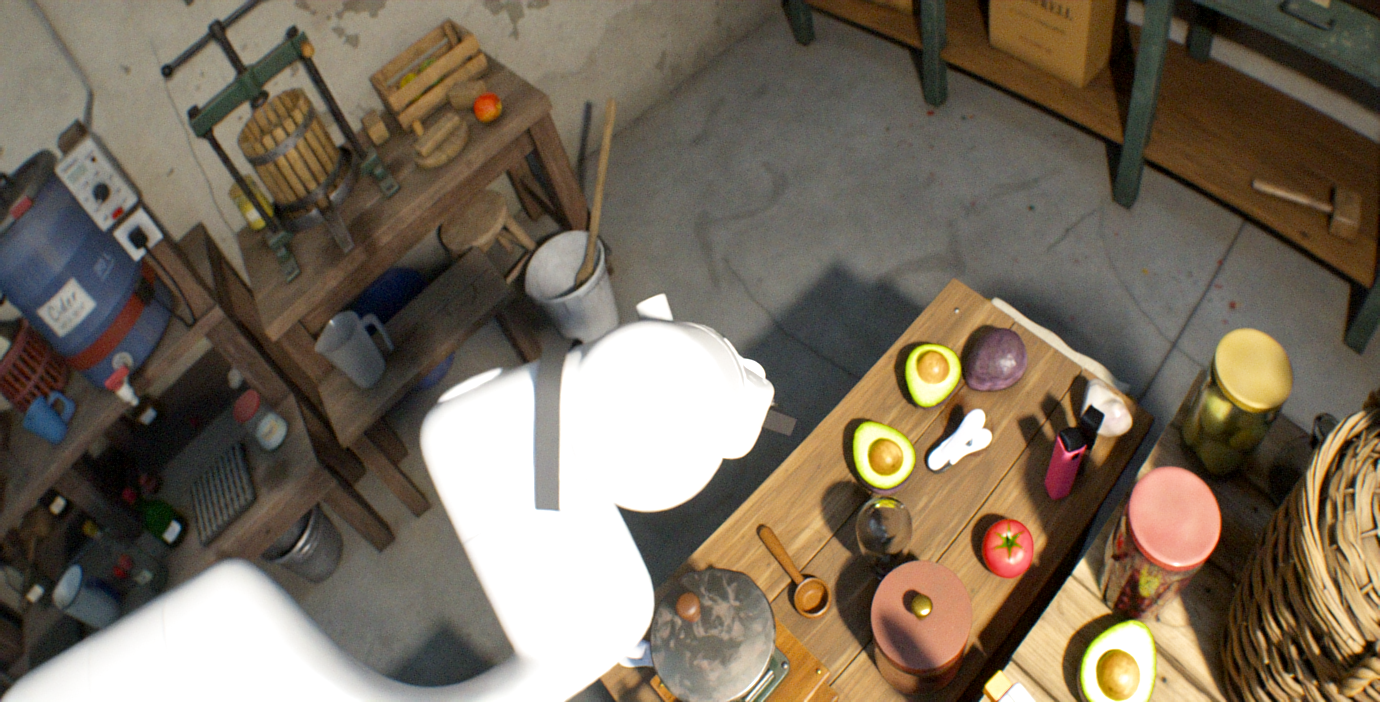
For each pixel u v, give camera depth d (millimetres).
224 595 267
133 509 1688
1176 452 683
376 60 2082
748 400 444
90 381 1522
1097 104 1938
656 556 1734
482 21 2247
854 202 2246
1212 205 1855
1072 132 2174
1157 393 1595
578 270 2210
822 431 921
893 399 919
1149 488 552
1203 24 1852
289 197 1693
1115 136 1853
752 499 892
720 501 1777
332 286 1725
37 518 1758
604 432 308
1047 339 955
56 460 1452
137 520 1676
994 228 2036
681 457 303
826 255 2150
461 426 318
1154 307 1731
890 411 910
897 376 937
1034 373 880
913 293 1983
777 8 3037
